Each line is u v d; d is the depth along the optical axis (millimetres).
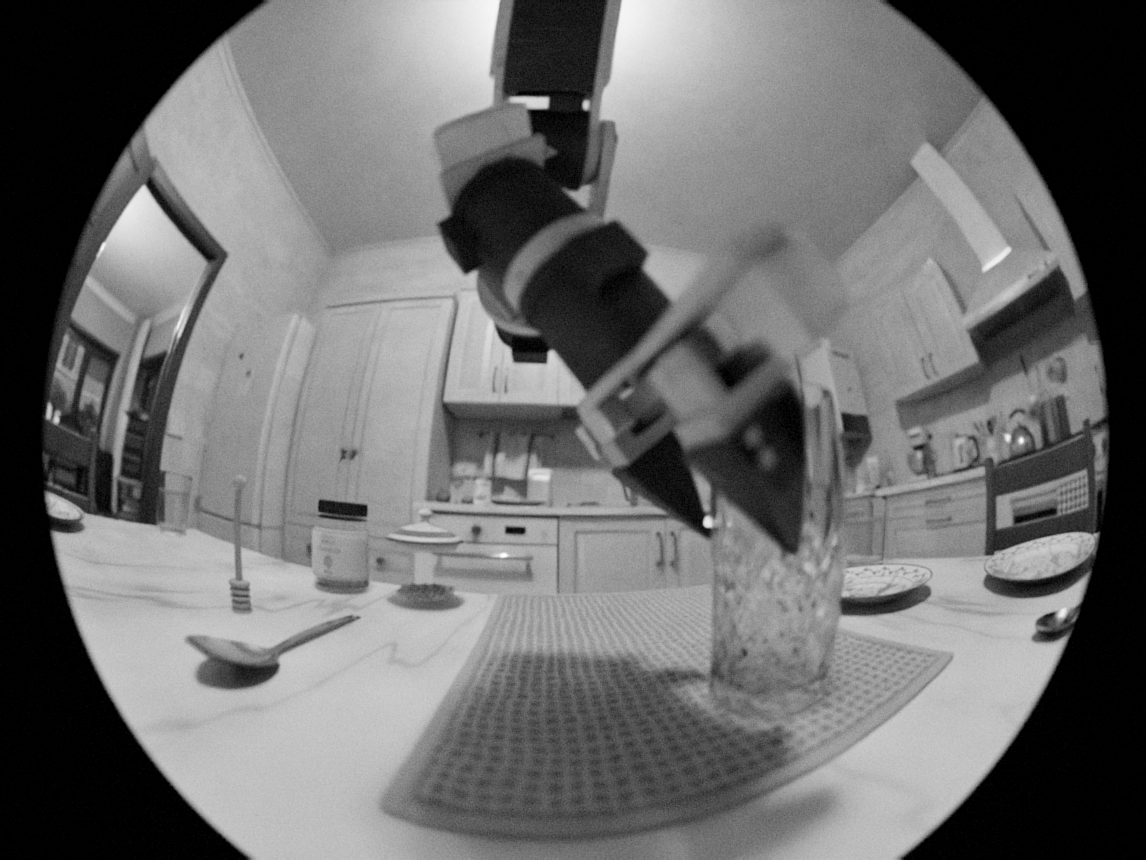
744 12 423
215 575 178
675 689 137
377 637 186
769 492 81
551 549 1264
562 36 81
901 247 1387
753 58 712
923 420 1452
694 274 2408
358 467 1397
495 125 99
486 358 1700
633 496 1822
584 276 107
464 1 462
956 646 66
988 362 825
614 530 1307
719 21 538
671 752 84
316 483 1346
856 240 1803
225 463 1076
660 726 104
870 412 1998
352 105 917
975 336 805
